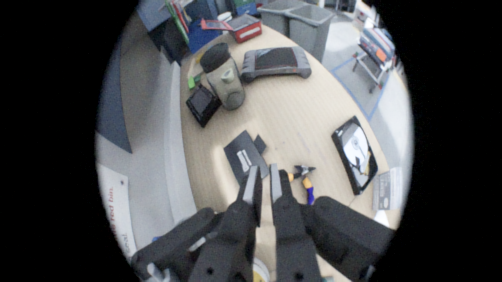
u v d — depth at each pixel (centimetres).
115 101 6.2
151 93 25.7
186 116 35.9
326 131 24.2
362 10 110.4
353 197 17.5
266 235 19.9
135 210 9.7
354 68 116.5
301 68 27.4
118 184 7.5
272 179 6.8
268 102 30.2
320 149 23.3
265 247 19.0
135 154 14.4
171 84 37.1
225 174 26.1
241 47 43.3
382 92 99.6
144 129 19.4
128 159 11.9
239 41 43.2
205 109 30.5
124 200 7.8
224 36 52.9
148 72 25.1
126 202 8.1
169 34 62.5
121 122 8.6
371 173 16.8
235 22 50.3
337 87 27.5
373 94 104.3
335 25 188.1
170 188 21.0
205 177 26.8
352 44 151.0
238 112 31.1
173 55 50.6
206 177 26.8
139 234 8.1
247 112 30.5
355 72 124.3
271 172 7.5
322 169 21.8
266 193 22.9
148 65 25.3
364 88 111.6
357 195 16.3
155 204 15.4
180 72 50.9
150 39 27.0
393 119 79.9
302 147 24.4
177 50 76.2
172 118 30.4
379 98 98.9
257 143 24.2
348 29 178.5
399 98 80.6
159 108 29.0
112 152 7.8
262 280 12.4
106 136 6.3
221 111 32.6
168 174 22.4
